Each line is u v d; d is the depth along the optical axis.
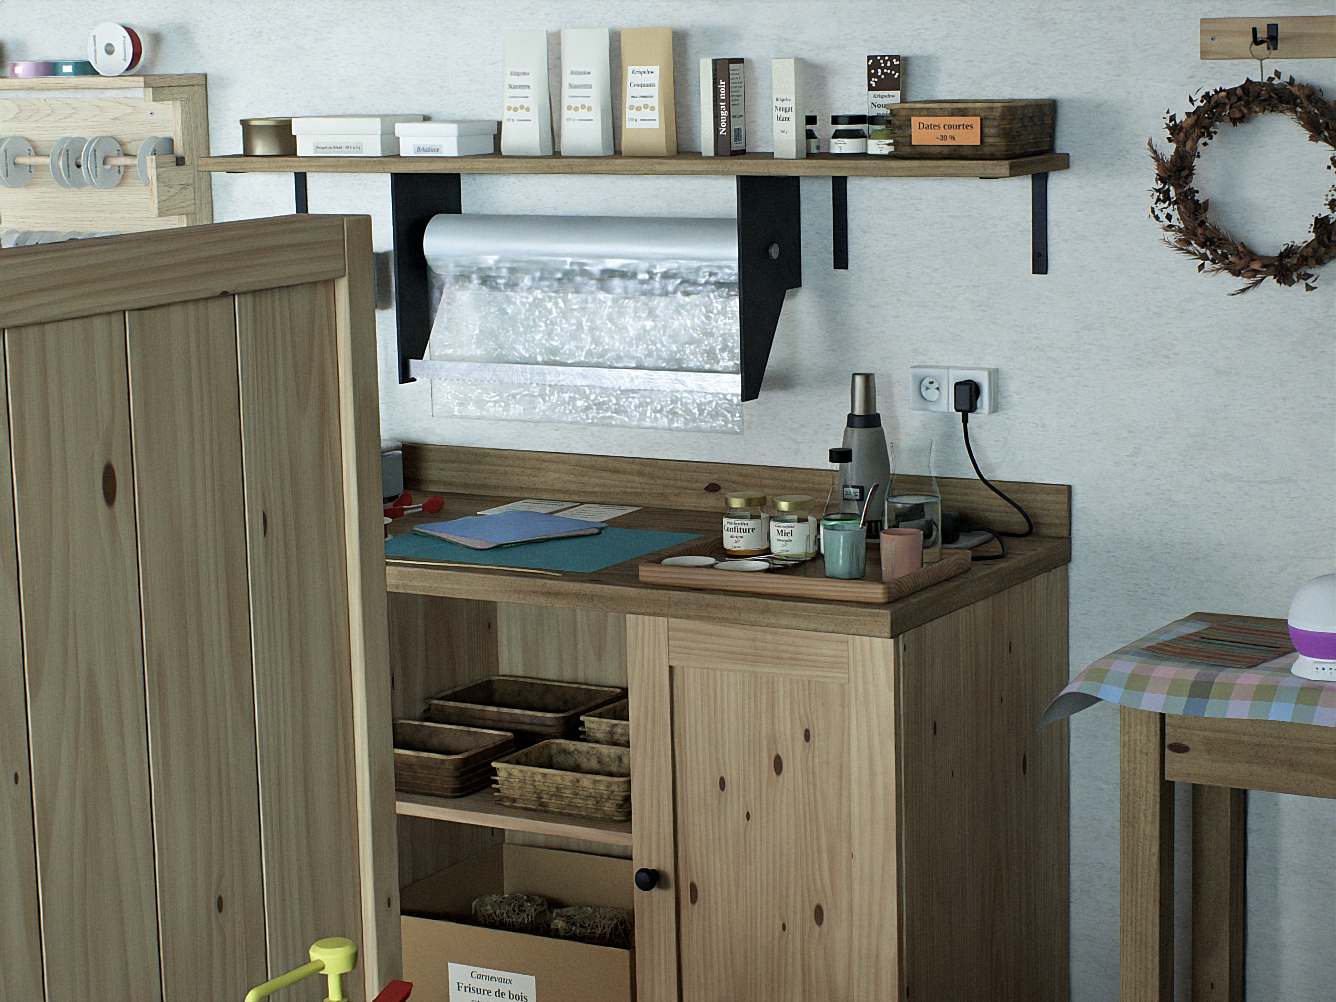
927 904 4.243
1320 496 4.386
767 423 4.845
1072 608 4.617
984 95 4.564
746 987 4.323
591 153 4.780
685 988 4.378
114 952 2.319
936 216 4.635
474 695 5.055
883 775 4.145
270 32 5.238
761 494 4.458
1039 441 4.603
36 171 5.545
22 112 5.541
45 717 2.236
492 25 5.000
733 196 4.814
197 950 2.406
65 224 5.528
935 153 4.403
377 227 5.183
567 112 4.791
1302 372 4.372
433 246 4.949
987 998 4.442
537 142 4.827
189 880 2.392
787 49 4.724
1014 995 4.527
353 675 2.563
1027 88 4.526
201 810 2.400
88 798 2.283
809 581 4.165
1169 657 4.190
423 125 4.900
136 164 5.319
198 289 2.339
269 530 2.453
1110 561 4.573
